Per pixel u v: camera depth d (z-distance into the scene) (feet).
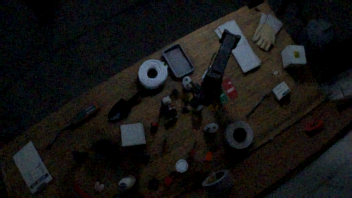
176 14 8.384
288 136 3.795
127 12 8.400
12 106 7.926
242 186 2.833
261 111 4.942
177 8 8.419
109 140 4.858
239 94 4.990
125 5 8.442
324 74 8.104
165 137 4.817
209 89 3.563
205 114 4.933
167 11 8.401
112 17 8.376
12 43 8.280
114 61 8.144
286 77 5.044
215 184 2.821
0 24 8.426
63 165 4.778
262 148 4.151
